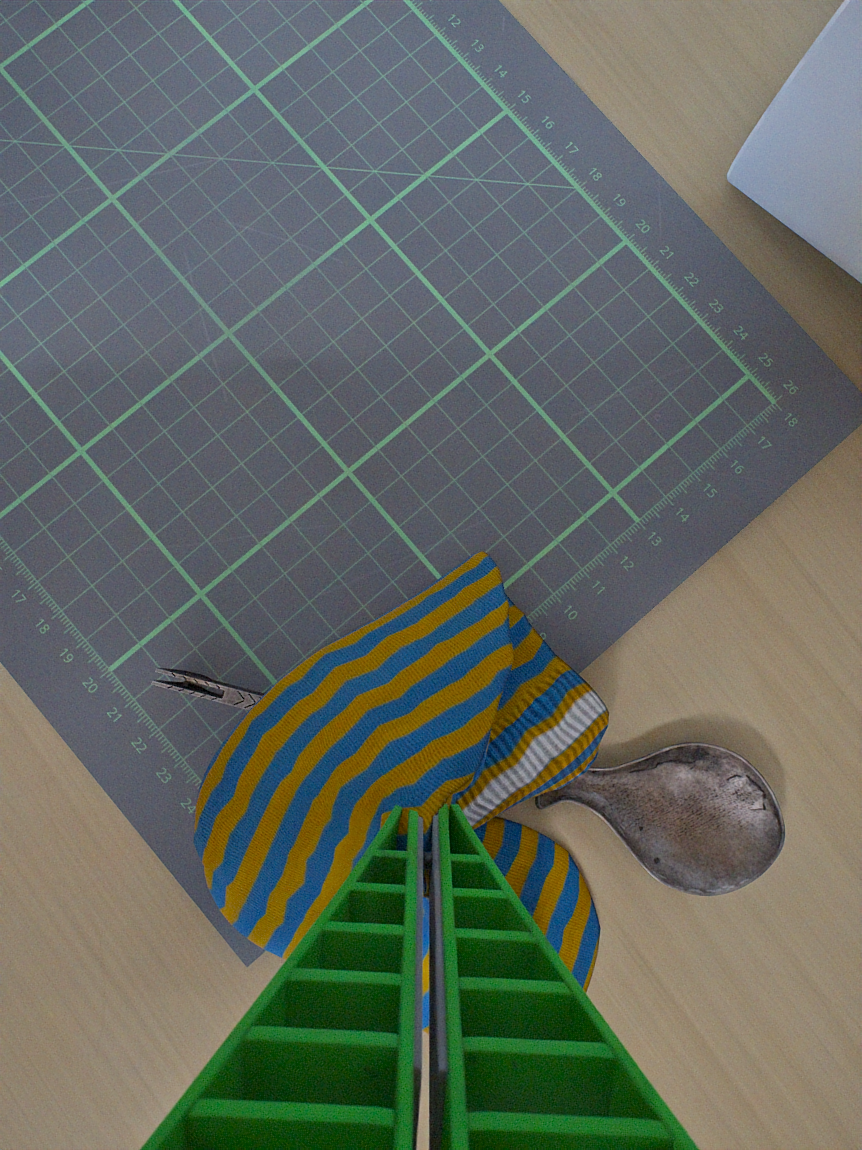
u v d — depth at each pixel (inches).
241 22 8.29
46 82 8.18
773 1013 7.47
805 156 6.54
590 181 8.19
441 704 6.18
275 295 8.00
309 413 7.88
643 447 7.91
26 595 7.65
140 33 8.26
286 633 7.66
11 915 7.43
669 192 8.19
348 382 7.92
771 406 7.98
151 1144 2.86
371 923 4.29
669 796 7.62
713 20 8.50
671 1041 7.43
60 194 8.06
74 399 7.85
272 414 7.87
